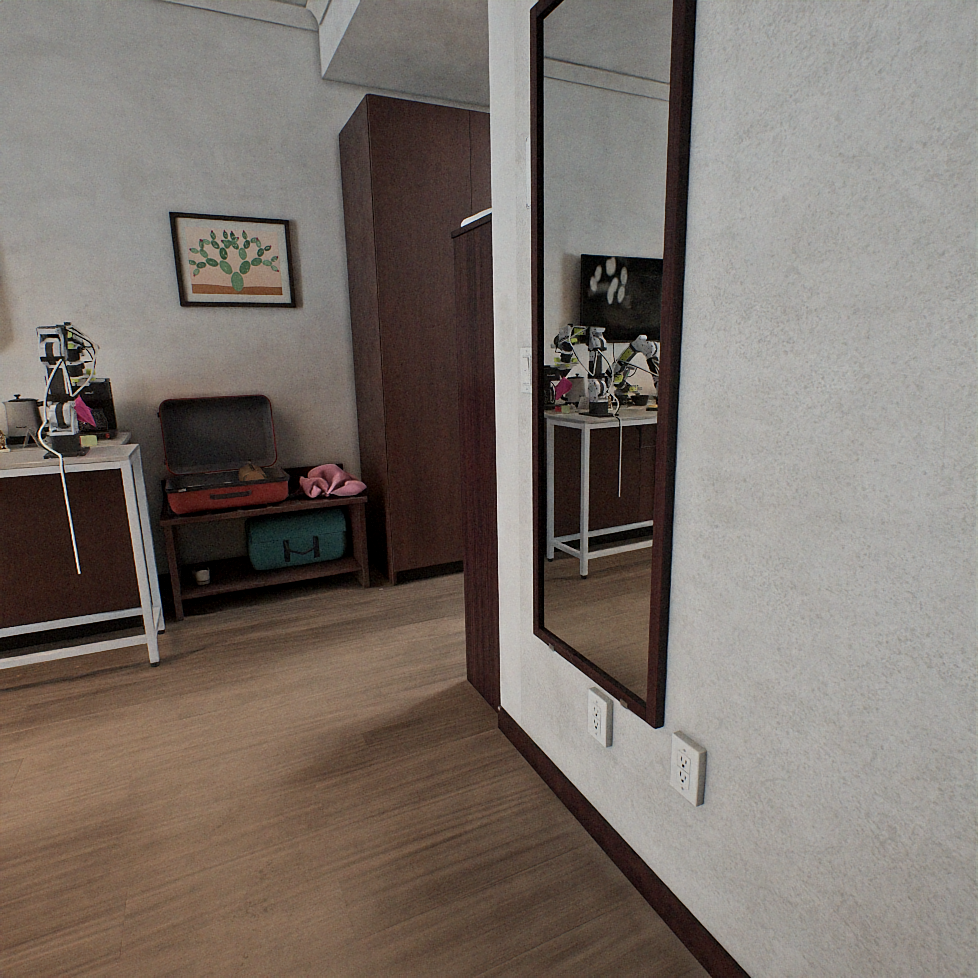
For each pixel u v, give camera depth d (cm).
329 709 214.6
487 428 191.9
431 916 134.6
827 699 91.6
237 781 178.9
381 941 129.1
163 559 329.4
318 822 162.5
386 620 286.0
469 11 259.7
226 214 312.7
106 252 293.9
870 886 88.6
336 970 123.2
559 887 141.2
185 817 165.3
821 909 96.7
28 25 267.1
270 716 211.1
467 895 139.6
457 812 165.1
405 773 180.9
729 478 103.8
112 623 279.6
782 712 99.2
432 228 300.8
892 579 80.8
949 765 77.0
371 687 228.3
